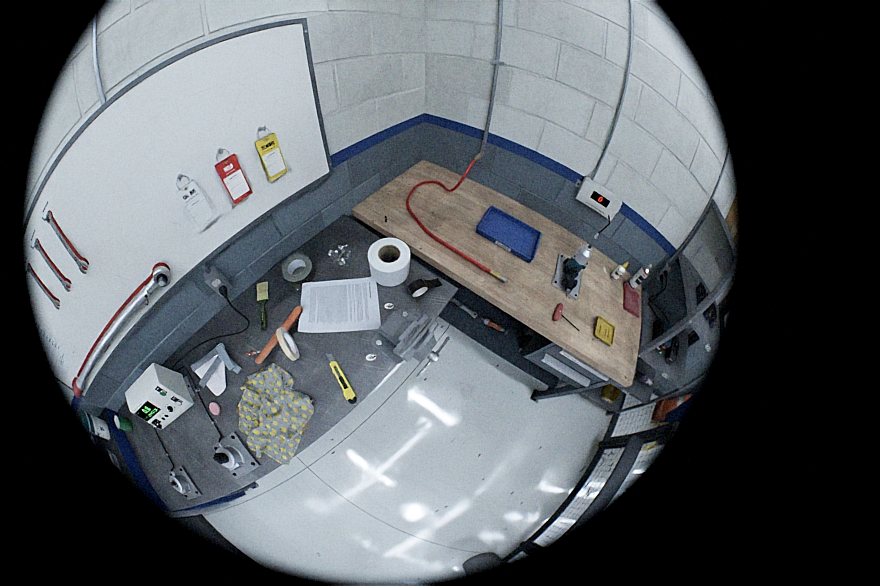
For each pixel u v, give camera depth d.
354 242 0.970
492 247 0.905
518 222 0.966
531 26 0.490
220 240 0.619
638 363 0.542
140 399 0.264
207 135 0.440
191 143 0.413
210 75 0.354
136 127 0.256
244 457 0.340
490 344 1.213
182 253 0.513
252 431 0.400
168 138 0.350
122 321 0.311
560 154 0.775
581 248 0.668
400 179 1.277
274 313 0.746
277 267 0.893
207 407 0.450
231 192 0.562
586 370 0.562
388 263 0.759
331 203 1.008
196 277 0.605
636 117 0.370
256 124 0.542
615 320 0.549
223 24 0.295
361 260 0.902
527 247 0.882
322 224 1.024
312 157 0.769
